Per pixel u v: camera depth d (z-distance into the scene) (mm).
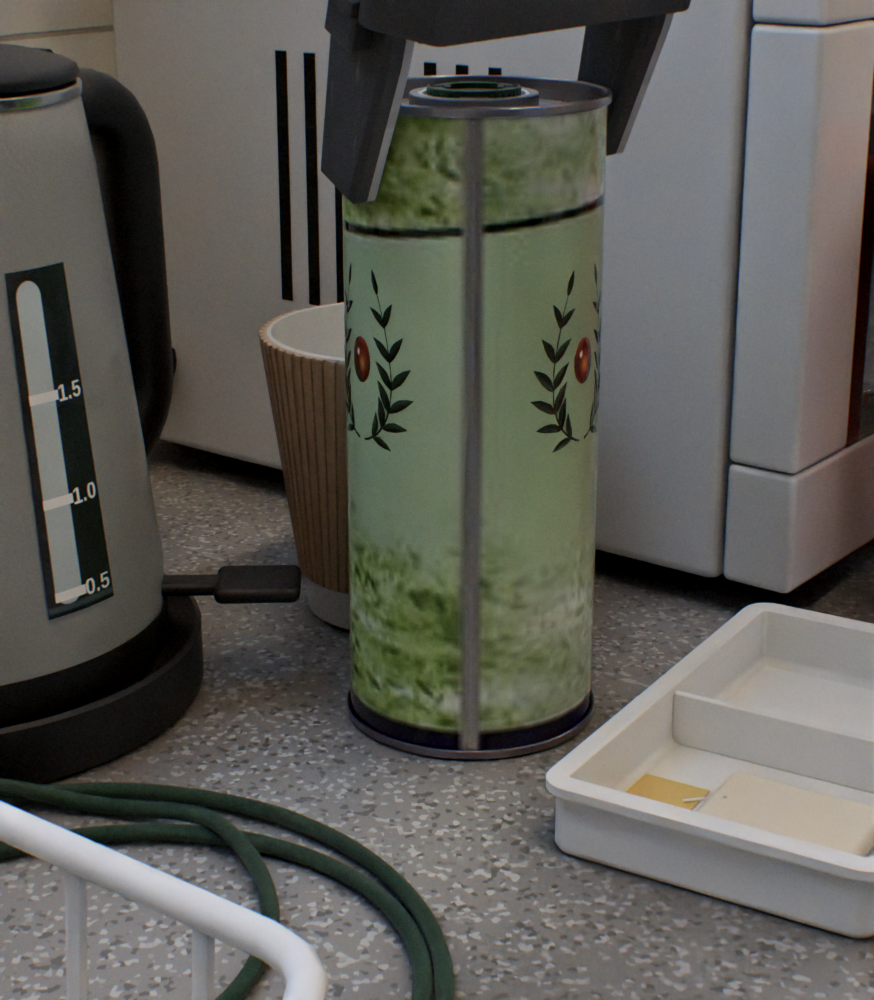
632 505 749
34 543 593
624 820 544
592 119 570
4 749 590
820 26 652
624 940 516
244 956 509
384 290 578
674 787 590
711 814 563
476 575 597
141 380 740
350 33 529
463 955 509
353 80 547
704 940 516
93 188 610
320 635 717
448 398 579
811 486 714
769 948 512
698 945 514
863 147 692
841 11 656
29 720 605
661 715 611
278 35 798
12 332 577
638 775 598
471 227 561
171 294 879
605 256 727
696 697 613
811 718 639
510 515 592
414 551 599
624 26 588
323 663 693
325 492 695
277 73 803
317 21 783
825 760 593
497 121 551
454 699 612
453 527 593
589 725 643
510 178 558
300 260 824
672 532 741
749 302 693
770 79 665
